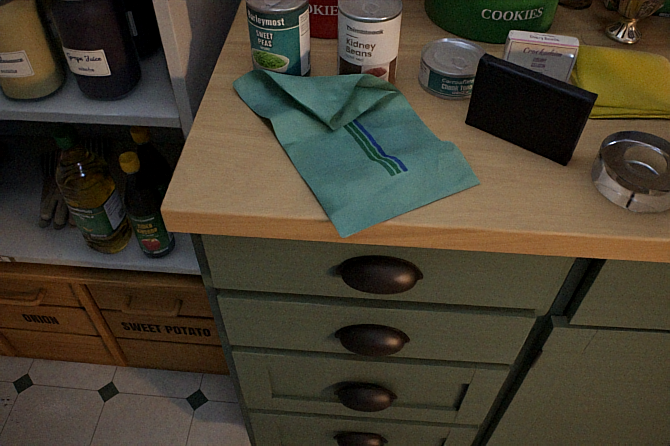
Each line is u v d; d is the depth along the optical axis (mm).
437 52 717
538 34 673
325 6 762
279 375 912
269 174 614
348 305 734
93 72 779
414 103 701
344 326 769
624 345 753
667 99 703
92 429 1340
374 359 842
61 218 1120
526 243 576
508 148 646
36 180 1225
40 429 1337
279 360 857
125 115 802
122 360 1384
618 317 706
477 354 799
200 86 819
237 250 661
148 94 834
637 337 736
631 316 702
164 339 1312
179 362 1394
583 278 720
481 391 884
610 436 1000
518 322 730
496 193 597
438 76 689
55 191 1167
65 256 1085
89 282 1128
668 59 778
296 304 737
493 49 787
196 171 617
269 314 761
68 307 1245
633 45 801
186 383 1424
